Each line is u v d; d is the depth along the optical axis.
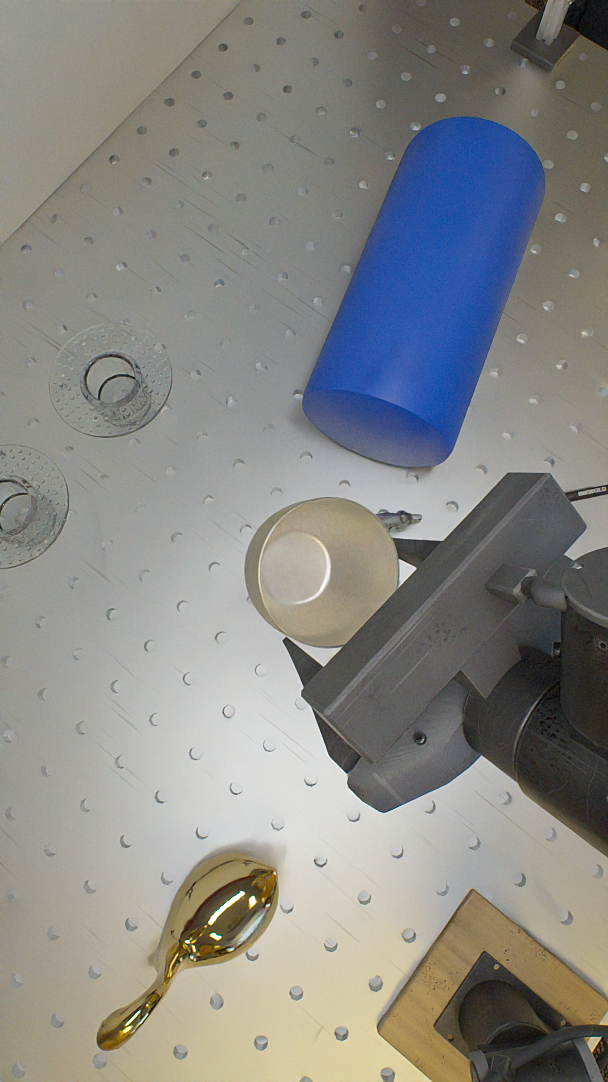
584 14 1.425
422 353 0.606
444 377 0.613
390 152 0.829
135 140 0.838
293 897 0.650
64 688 0.697
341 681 0.248
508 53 0.854
